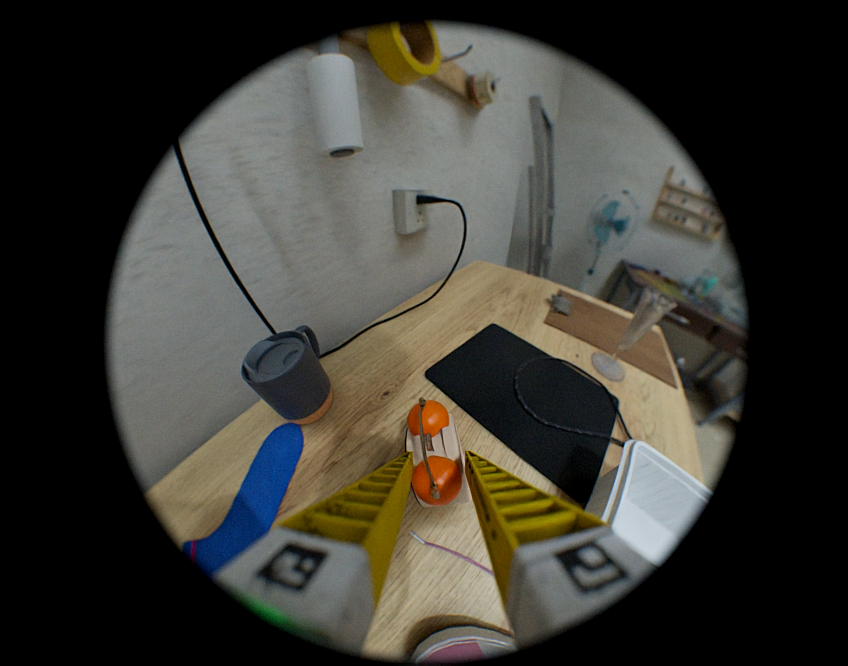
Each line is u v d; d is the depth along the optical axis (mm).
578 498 158
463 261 660
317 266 279
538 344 352
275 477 179
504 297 483
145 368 126
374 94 192
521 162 700
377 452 215
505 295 491
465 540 146
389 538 57
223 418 229
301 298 280
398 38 112
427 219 381
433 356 333
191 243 134
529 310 440
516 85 407
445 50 204
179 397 167
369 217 311
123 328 99
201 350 181
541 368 302
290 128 152
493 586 112
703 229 644
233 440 206
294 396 188
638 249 1033
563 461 192
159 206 94
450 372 301
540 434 220
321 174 213
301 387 191
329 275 303
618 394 258
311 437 224
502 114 437
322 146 153
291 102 133
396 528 69
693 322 667
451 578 121
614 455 190
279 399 179
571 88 688
